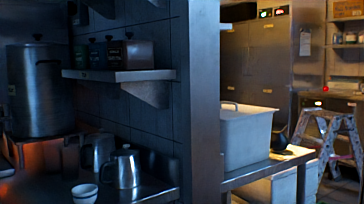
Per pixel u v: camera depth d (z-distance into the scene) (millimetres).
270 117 1312
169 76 987
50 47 1268
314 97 3529
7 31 1470
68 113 1354
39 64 1249
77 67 1210
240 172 1191
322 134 3160
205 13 980
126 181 1035
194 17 956
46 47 1258
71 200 965
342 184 3196
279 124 3839
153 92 1012
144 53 961
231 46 4326
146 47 964
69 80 1361
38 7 1542
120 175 1034
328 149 2716
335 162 3247
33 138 1276
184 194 1048
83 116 1716
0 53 1461
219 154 1073
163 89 1034
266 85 3933
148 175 1151
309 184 2027
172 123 1067
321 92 3508
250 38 4060
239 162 1223
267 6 3820
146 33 1141
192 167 1005
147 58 970
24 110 1262
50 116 1288
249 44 4082
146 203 971
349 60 3867
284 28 3663
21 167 1245
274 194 1829
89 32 1542
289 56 3647
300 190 1461
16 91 1261
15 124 1289
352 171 3542
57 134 1312
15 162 1336
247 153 1247
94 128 1535
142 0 1140
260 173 1223
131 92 964
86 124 1635
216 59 1026
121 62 931
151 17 1106
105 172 1195
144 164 1174
